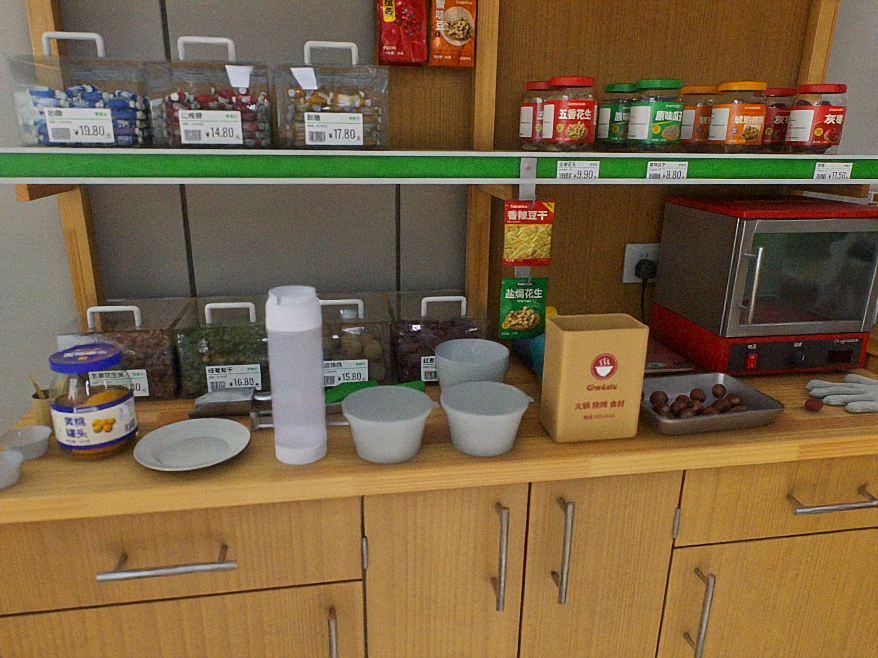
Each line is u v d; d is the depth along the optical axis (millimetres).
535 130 1143
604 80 1249
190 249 1251
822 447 954
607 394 911
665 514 968
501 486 903
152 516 827
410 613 945
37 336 1247
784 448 942
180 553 850
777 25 1273
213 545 855
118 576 798
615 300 1400
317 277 1304
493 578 949
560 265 1353
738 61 1282
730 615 1057
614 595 1001
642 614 1023
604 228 1344
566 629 1006
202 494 808
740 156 1060
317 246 1285
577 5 1198
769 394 1108
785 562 1041
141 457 835
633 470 909
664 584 1012
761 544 1020
